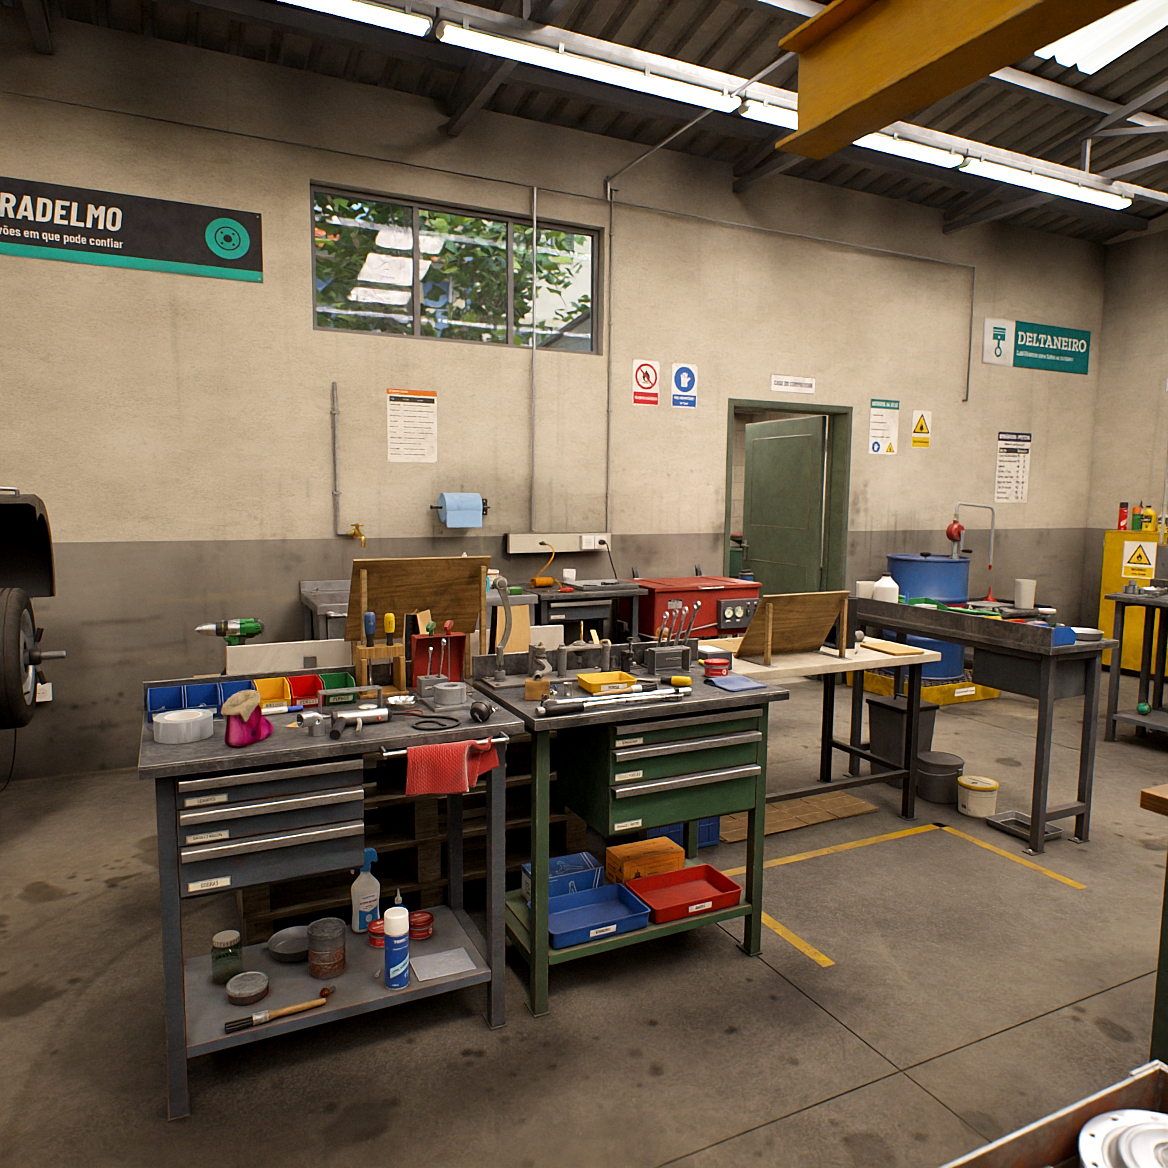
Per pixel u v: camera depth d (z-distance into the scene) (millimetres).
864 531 6603
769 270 5973
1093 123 5725
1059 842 3662
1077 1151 797
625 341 5532
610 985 2567
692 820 2603
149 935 2824
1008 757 4842
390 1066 2196
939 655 3809
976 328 6919
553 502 5420
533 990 2412
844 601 3620
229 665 2755
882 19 1027
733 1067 2207
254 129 4459
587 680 2654
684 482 5837
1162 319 7134
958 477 6996
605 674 2675
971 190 6342
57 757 4345
